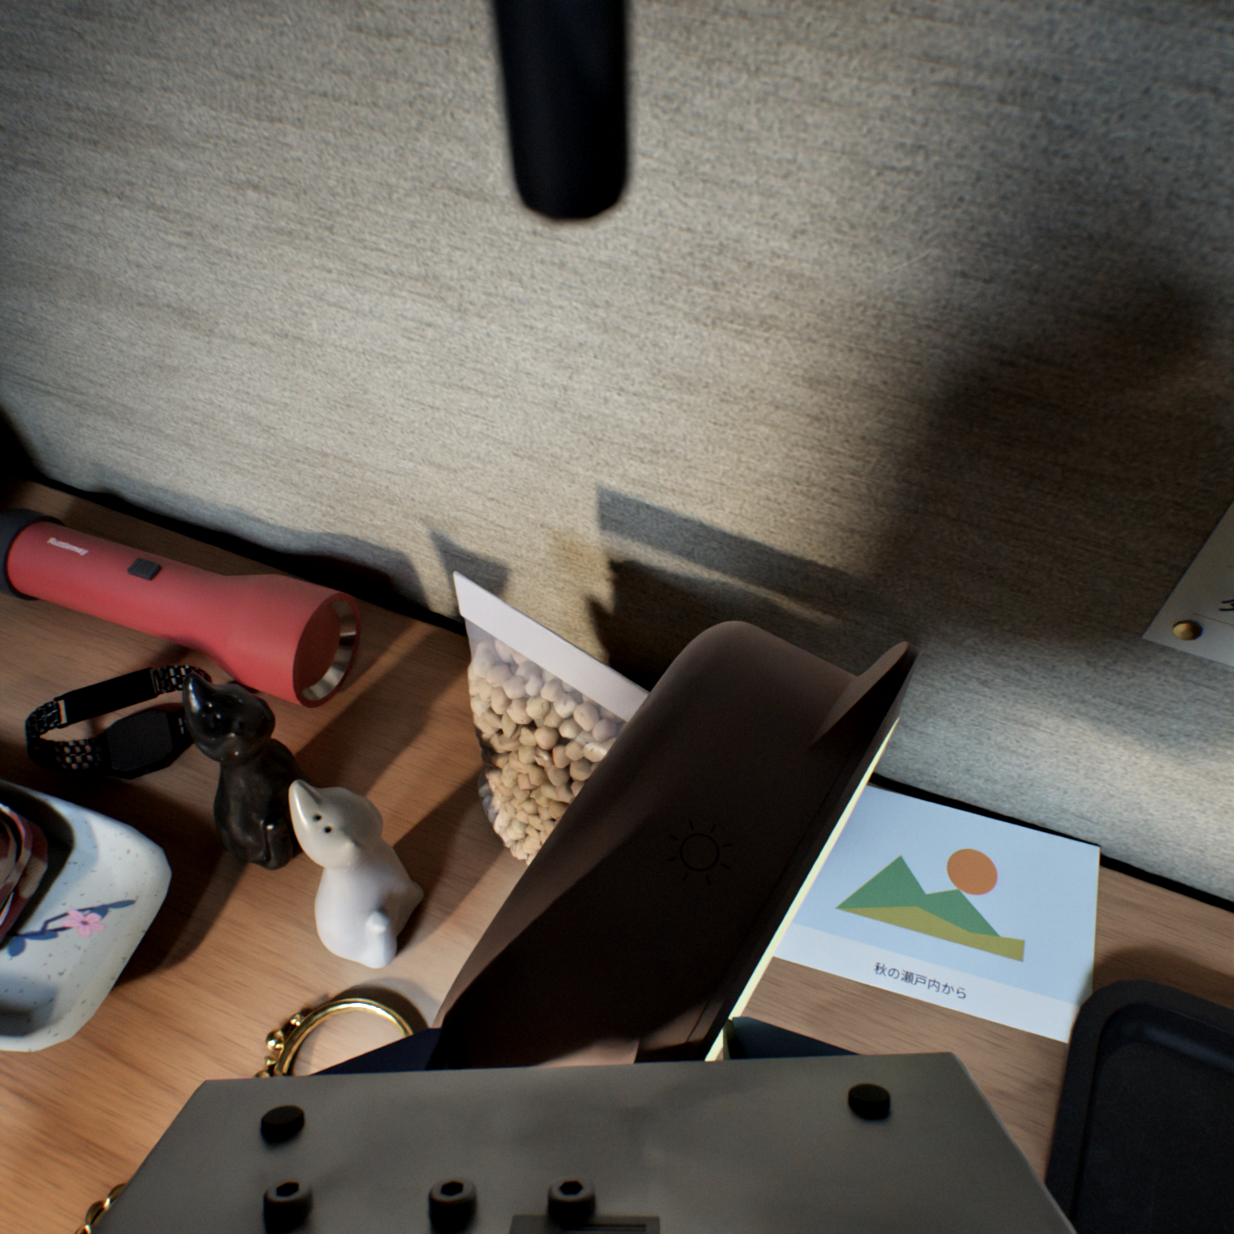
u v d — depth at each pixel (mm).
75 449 636
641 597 523
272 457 559
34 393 606
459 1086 166
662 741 245
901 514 415
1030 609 426
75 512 648
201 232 452
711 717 249
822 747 245
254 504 602
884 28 287
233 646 533
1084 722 464
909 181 315
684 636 534
